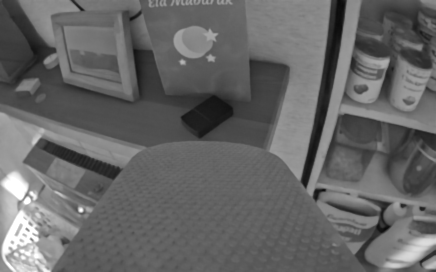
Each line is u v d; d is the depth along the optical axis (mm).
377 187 671
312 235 91
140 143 337
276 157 180
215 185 134
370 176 697
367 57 416
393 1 537
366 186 679
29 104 430
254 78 395
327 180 712
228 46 307
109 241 83
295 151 558
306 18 343
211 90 365
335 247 83
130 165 153
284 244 87
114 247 80
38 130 968
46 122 398
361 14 606
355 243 976
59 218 1166
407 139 584
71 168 880
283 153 577
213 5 271
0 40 437
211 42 308
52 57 510
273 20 365
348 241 969
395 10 552
